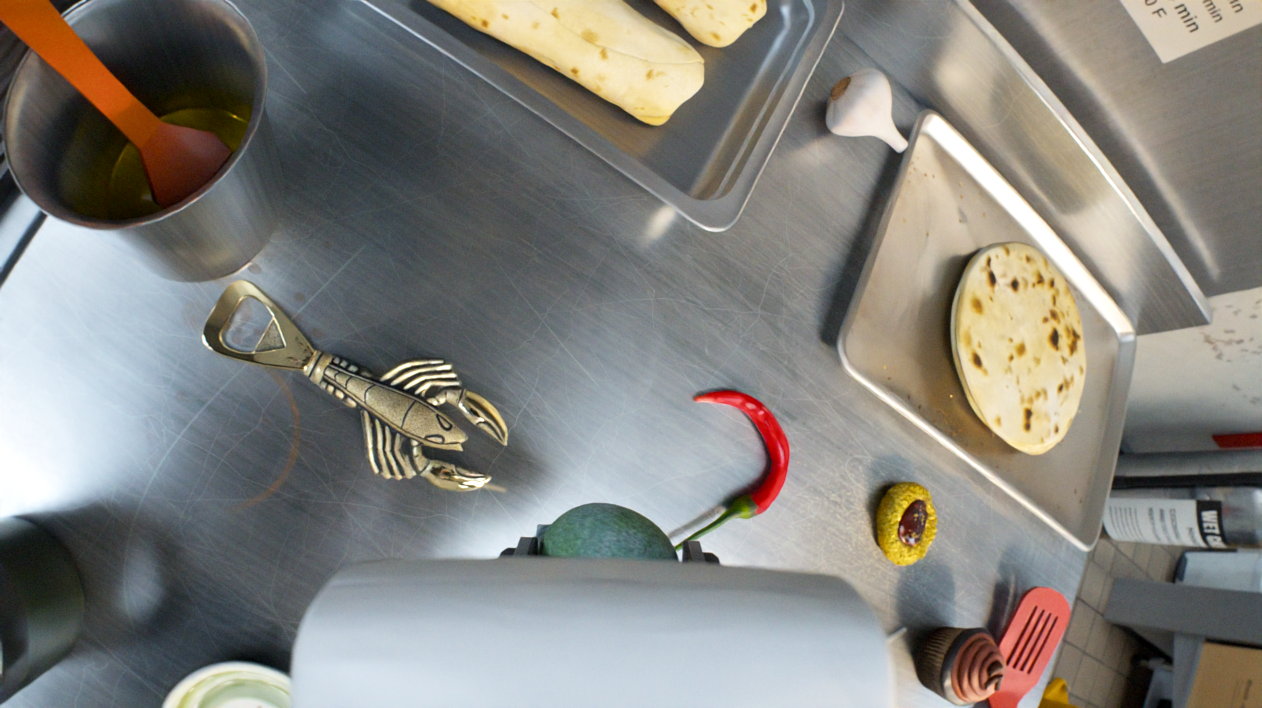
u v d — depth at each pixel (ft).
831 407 1.495
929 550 1.572
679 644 0.193
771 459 1.396
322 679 0.183
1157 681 6.293
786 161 1.537
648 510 1.285
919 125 1.675
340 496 1.061
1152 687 6.233
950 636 1.474
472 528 1.146
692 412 1.351
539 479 1.208
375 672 0.184
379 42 1.180
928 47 1.586
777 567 1.386
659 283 1.358
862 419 1.528
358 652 0.186
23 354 0.856
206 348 0.998
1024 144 1.698
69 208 0.705
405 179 1.174
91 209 0.825
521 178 1.267
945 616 1.573
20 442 0.837
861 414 1.529
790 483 1.425
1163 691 6.357
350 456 1.078
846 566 1.460
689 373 1.359
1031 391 1.685
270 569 0.995
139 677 0.869
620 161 1.213
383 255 1.143
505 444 1.163
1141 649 6.848
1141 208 1.689
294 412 1.048
